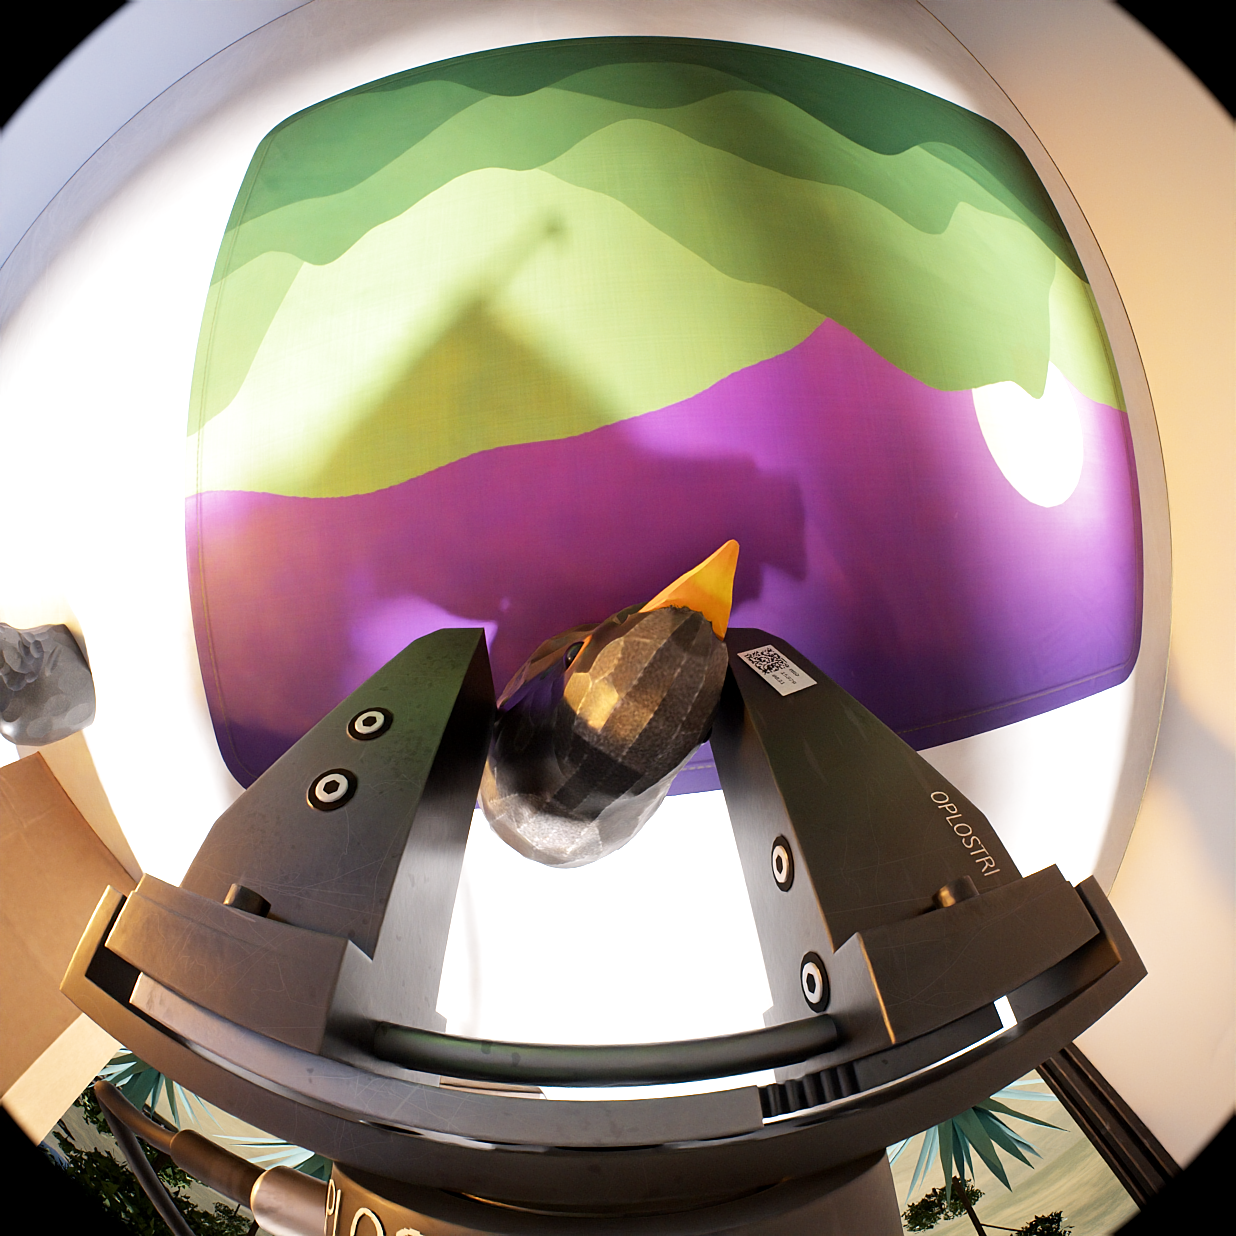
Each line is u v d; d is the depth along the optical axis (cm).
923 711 14.4
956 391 13.1
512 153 11.6
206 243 11.4
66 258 9.7
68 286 10.3
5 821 8.5
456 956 15.3
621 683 7.7
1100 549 13.9
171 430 12.6
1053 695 14.5
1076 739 15.1
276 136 10.5
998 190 11.7
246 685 13.7
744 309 12.7
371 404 12.8
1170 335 9.9
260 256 11.7
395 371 12.7
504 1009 15.8
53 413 11.7
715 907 15.2
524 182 11.9
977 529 13.7
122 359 11.9
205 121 9.5
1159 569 14.3
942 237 12.2
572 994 15.7
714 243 12.4
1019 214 11.8
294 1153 94.2
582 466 13.2
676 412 13.1
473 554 13.4
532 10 10.0
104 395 12.0
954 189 11.8
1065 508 13.6
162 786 14.3
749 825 7.2
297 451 12.9
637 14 10.3
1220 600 10.7
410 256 12.1
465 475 13.2
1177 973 7.9
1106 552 13.9
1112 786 15.6
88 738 14.0
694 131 11.6
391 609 13.6
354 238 11.9
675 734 7.7
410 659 8.7
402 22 9.5
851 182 11.9
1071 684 14.5
